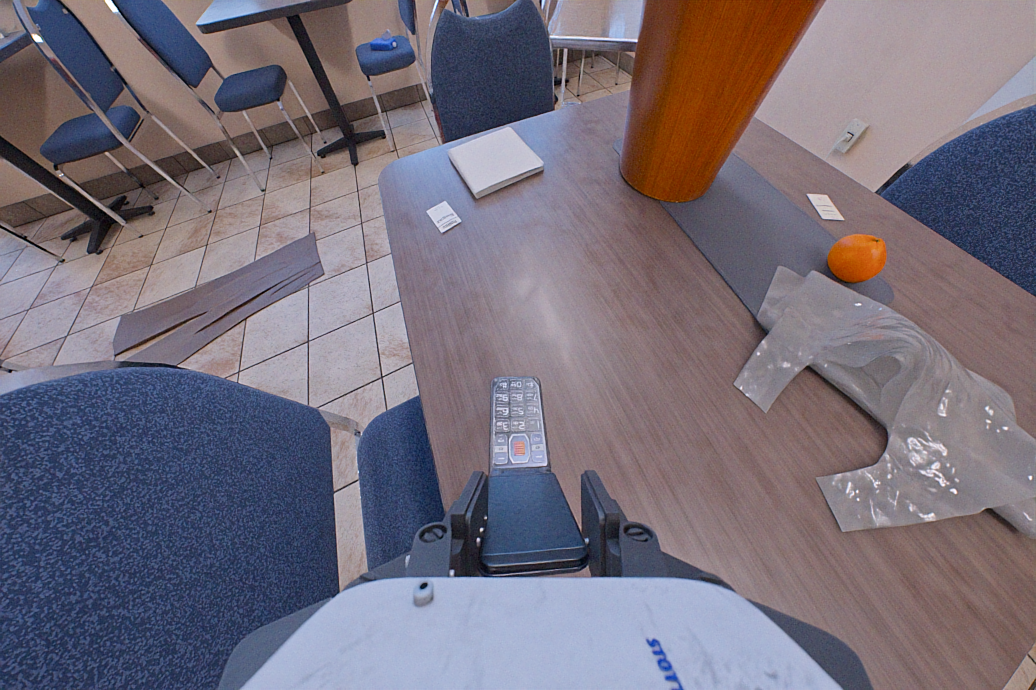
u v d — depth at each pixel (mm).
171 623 237
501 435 204
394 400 1108
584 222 444
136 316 1352
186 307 1363
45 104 1523
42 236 1715
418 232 447
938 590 219
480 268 405
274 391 1142
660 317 356
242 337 1277
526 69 789
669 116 366
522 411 219
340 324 1292
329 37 1874
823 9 1293
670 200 456
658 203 462
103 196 1876
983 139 444
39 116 1540
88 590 204
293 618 64
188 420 310
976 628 207
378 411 1089
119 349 1254
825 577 227
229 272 1484
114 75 1421
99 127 1365
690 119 356
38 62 1425
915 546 234
